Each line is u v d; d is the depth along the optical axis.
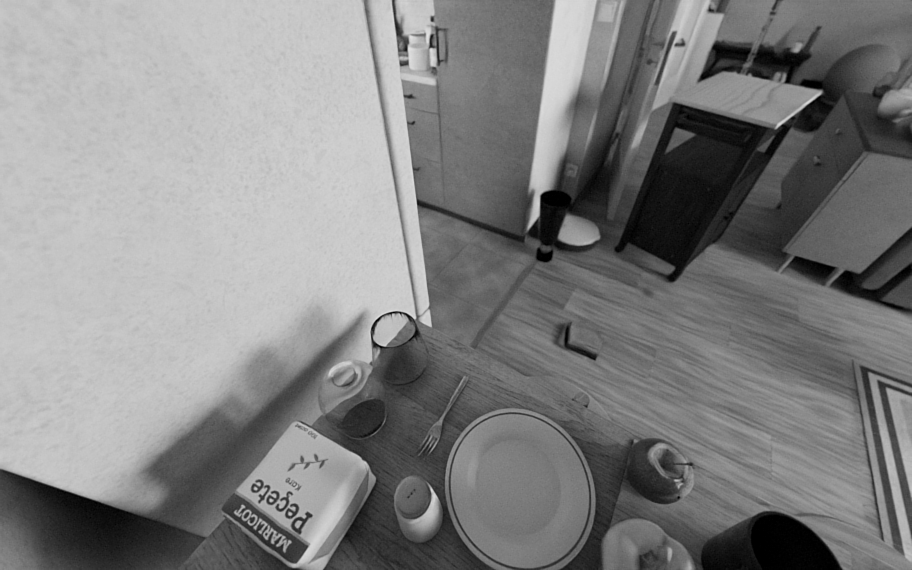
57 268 0.312
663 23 2.043
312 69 0.442
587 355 1.683
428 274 2.110
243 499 0.392
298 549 0.360
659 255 2.038
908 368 1.637
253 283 0.484
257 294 0.496
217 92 0.365
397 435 0.525
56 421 0.353
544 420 0.518
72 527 0.472
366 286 0.703
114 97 0.302
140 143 0.328
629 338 1.770
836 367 1.643
